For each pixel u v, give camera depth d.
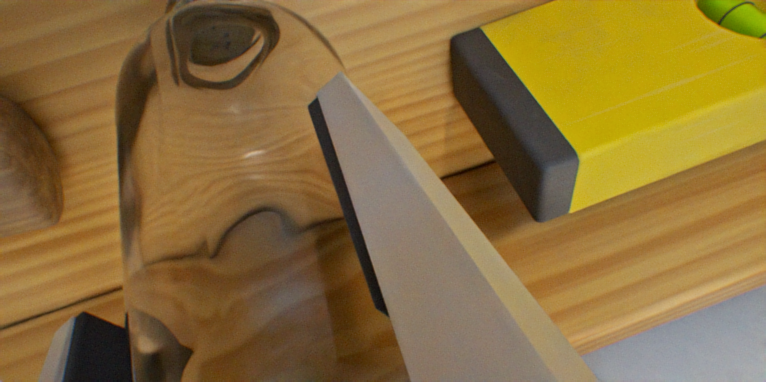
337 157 0.056
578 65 0.137
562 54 0.140
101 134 0.140
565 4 0.151
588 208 0.181
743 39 0.134
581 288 0.165
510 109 0.132
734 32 0.149
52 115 0.131
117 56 0.126
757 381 0.172
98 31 0.120
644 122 0.124
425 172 0.055
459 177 0.195
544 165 0.121
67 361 0.070
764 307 0.186
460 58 0.148
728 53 0.132
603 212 0.179
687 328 0.184
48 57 0.121
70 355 0.070
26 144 0.118
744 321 0.184
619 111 0.127
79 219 0.158
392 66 0.153
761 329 0.181
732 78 0.127
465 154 0.191
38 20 0.115
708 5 0.155
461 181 0.194
